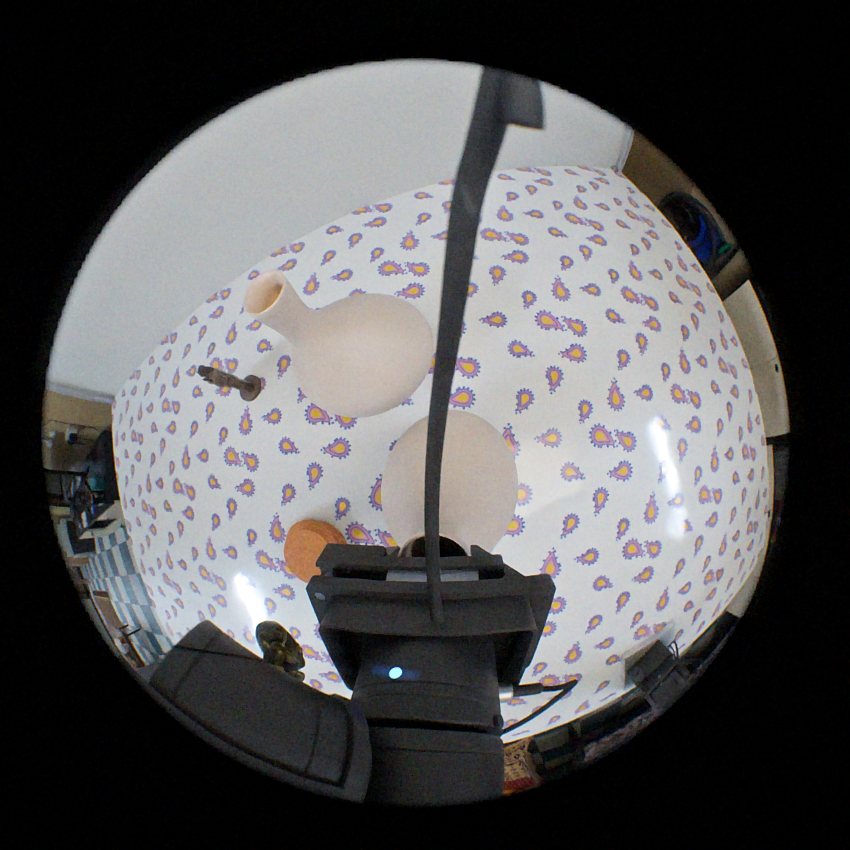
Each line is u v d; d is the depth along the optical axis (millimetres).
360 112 269
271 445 501
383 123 311
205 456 525
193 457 531
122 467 589
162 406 566
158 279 412
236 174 300
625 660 344
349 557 128
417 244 498
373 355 299
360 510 466
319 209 488
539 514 425
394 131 338
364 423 478
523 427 442
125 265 300
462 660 78
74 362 353
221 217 379
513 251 470
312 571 432
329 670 445
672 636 327
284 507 486
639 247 431
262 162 304
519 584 101
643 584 378
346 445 479
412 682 68
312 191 431
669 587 364
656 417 406
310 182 406
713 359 386
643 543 389
